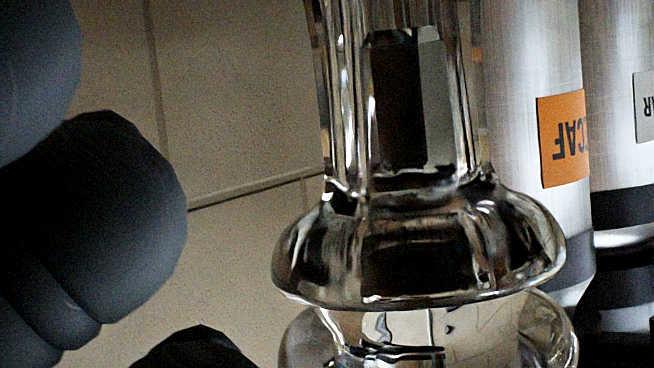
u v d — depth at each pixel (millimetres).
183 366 101
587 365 663
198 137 897
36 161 89
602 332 688
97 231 88
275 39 1002
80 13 780
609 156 819
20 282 87
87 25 785
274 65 1000
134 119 828
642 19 821
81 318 91
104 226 88
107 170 89
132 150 92
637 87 821
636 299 835
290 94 1023
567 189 651
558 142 642
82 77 780
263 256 977
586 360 663
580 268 662
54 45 72
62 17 74
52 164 89
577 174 658
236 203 942
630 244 843
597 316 705
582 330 675
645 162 832
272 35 998
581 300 832
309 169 1050
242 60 955
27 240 88
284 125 1012
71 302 89
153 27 850
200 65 901
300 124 1037
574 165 655
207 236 905
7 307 88
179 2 879
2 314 87
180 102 877
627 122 820
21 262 87
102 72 798
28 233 87
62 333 90
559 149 643
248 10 965
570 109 650
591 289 830
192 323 885
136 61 831
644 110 827
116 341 805
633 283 833
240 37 953
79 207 88
